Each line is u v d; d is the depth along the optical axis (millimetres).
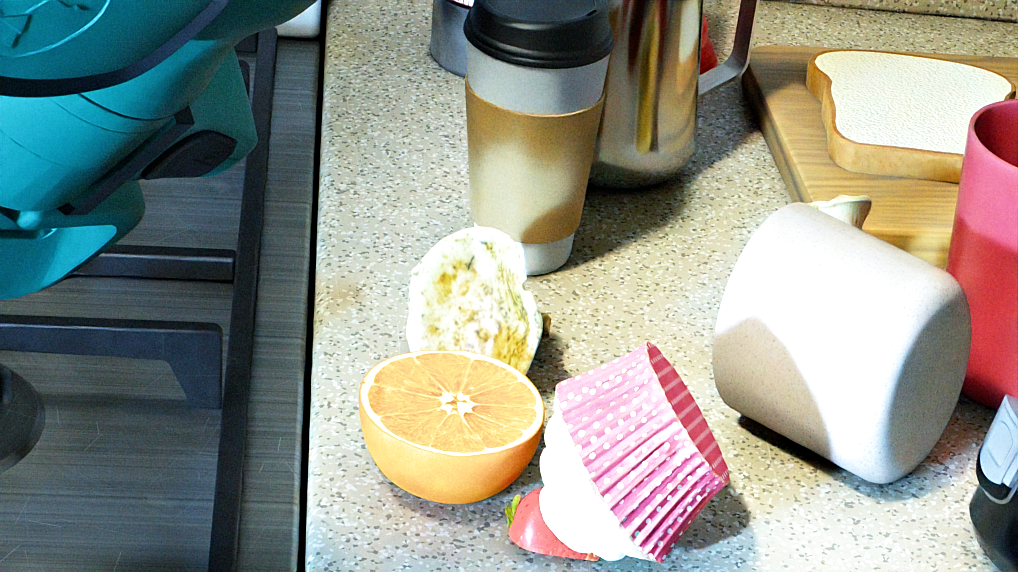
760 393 946
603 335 1025
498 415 898
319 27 1257
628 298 1055
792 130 1179
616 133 1114
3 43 492
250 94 1196
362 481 907
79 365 968
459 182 1120
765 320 934
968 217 1007
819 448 947
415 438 875
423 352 923
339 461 916
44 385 952
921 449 961
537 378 988
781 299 932
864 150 1146
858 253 937
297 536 900
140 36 518
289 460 938
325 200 1086
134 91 577
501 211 1035
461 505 905
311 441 928
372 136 1145
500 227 1040
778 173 1181
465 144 1153
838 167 1153
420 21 1264
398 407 889
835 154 1153
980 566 929
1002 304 1005
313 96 1206
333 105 1166
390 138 1146
